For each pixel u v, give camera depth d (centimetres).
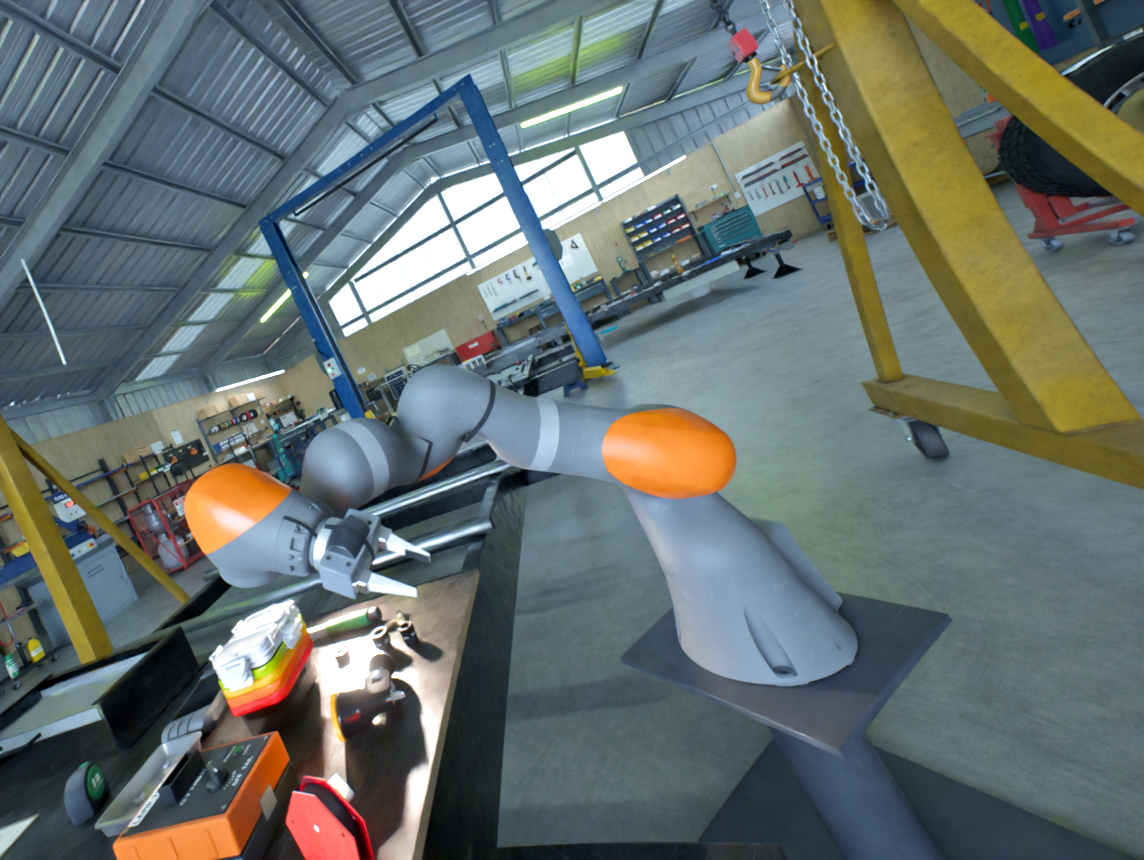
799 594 90.1
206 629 202.1
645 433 87.8
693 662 97.8
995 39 114.4
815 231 1025.3
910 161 138.0
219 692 122.5
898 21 135.7
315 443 82.7
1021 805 104.4
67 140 496.1
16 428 802.8
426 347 1298.3
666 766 129.4
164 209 668.5
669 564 96.6
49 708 157.3
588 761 138.5
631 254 1121.9
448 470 268.7
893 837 91.9
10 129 445.9
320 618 143.9
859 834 93.6
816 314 452.4
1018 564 148.3
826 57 144.5
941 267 141.6
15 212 525.0
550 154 1150.7
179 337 1008.7
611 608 190.3
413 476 91.2
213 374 1197.4
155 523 654.1
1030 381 138.1
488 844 85.0
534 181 1184.7
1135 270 296.7
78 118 485.6
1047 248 372.3
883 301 410.0
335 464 78.8
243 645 104.2
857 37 137.9
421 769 77.3
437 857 73.0
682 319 726.5
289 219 907.4
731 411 321.4
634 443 88.0
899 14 135.5
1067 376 136.5
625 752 136.6
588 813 127.0
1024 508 165.6
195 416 1097.6
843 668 86.6
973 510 170.9
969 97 704.0
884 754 115.2
